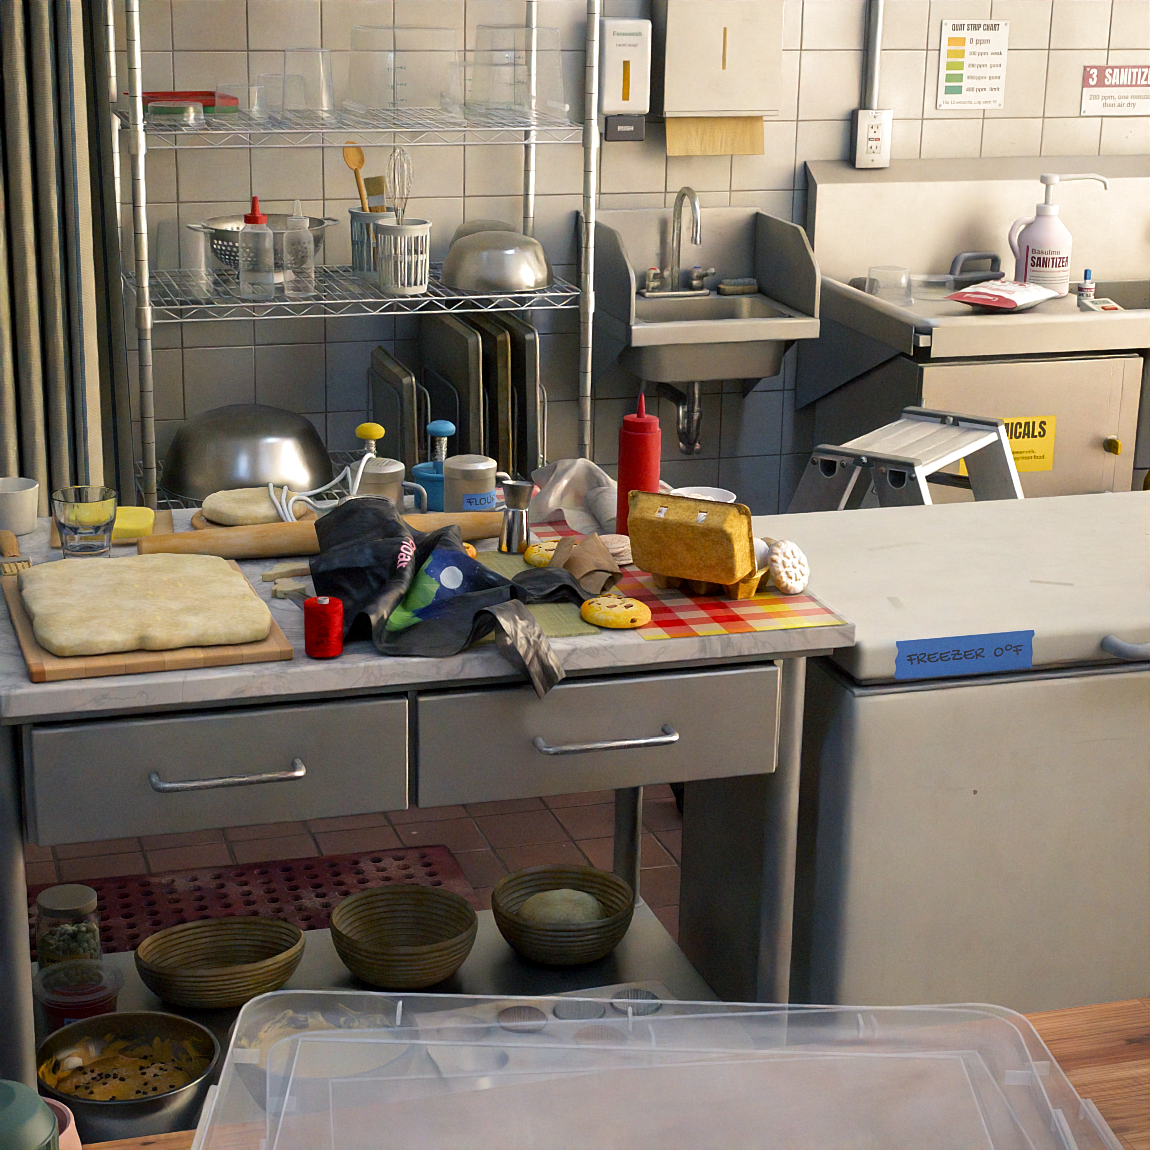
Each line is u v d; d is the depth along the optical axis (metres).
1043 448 4.813
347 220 4.862
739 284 5.101
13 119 3.903
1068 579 3.013
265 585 2.800
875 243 5.159
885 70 5.131
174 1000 3.080
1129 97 5.328
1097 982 3.003
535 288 4.573
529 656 2.560
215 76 4.693
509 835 4.313
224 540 2.872
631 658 2.625
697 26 4.861
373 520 2.802
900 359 4.771
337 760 2.561
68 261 4.015
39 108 3.918
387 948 3.102
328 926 3.905
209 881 4.057
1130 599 2.933
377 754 2.573
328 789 2.568
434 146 4.872
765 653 2.677
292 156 4.788
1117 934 2.990
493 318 4.788
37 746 2.451
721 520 2.678
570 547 2.808
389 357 4.728
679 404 5.056
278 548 2.895
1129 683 2.880
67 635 2.486
